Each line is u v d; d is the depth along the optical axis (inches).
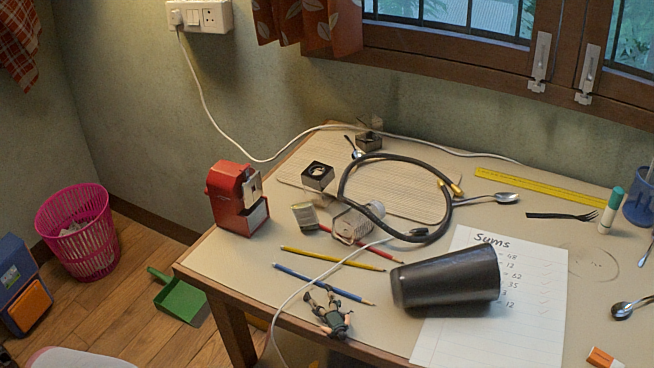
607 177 32.28
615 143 30.44
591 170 32.77
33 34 47.55
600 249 26.57
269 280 25.81
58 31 57.00
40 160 61.18
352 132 40.16
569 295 23.60
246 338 32.73
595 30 26.49
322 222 30.08
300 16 36.11
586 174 33.20
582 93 29.60
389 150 37.50
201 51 45.65
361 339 22.23
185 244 70.42
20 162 57.36
